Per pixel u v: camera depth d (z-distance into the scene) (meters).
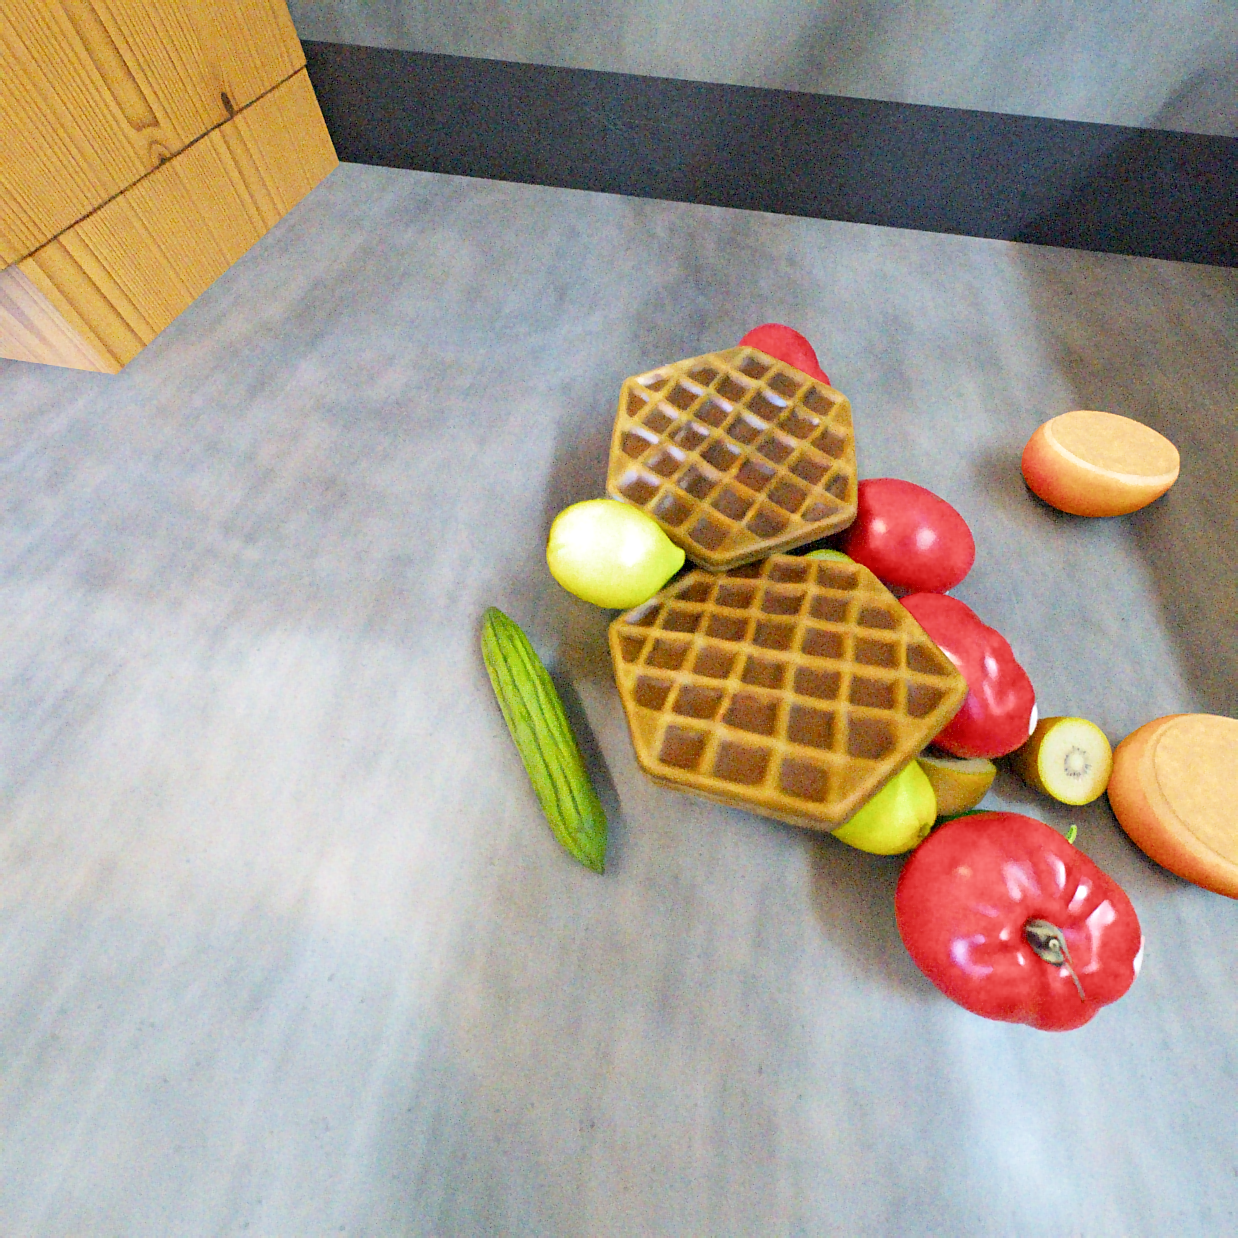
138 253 0.508
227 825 0.310
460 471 0.458
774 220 0.705
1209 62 0.541
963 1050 0.268
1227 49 0.532
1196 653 0.390
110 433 0.467
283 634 0.374
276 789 0.321
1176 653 0.389
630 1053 0.263
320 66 0.666
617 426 0.362
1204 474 0.486
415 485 0.448
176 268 0.546
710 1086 0.258
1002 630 0.394
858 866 0.310
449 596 0.394
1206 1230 0.238
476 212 0.690
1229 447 0.505
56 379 0.501
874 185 0.671
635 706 0.268
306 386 0.507
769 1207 0.238
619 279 0.620
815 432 0.361
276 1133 0.245
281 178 0.654
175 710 0.344
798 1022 0.272
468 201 0.704
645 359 0.545
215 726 0.339
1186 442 0.507
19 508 0.422
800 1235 0.234
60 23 0.420
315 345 0.539
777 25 0.570
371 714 0.346
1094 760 0.312
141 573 0.395
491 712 0.350
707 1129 0.250
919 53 0.570
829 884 0.304
